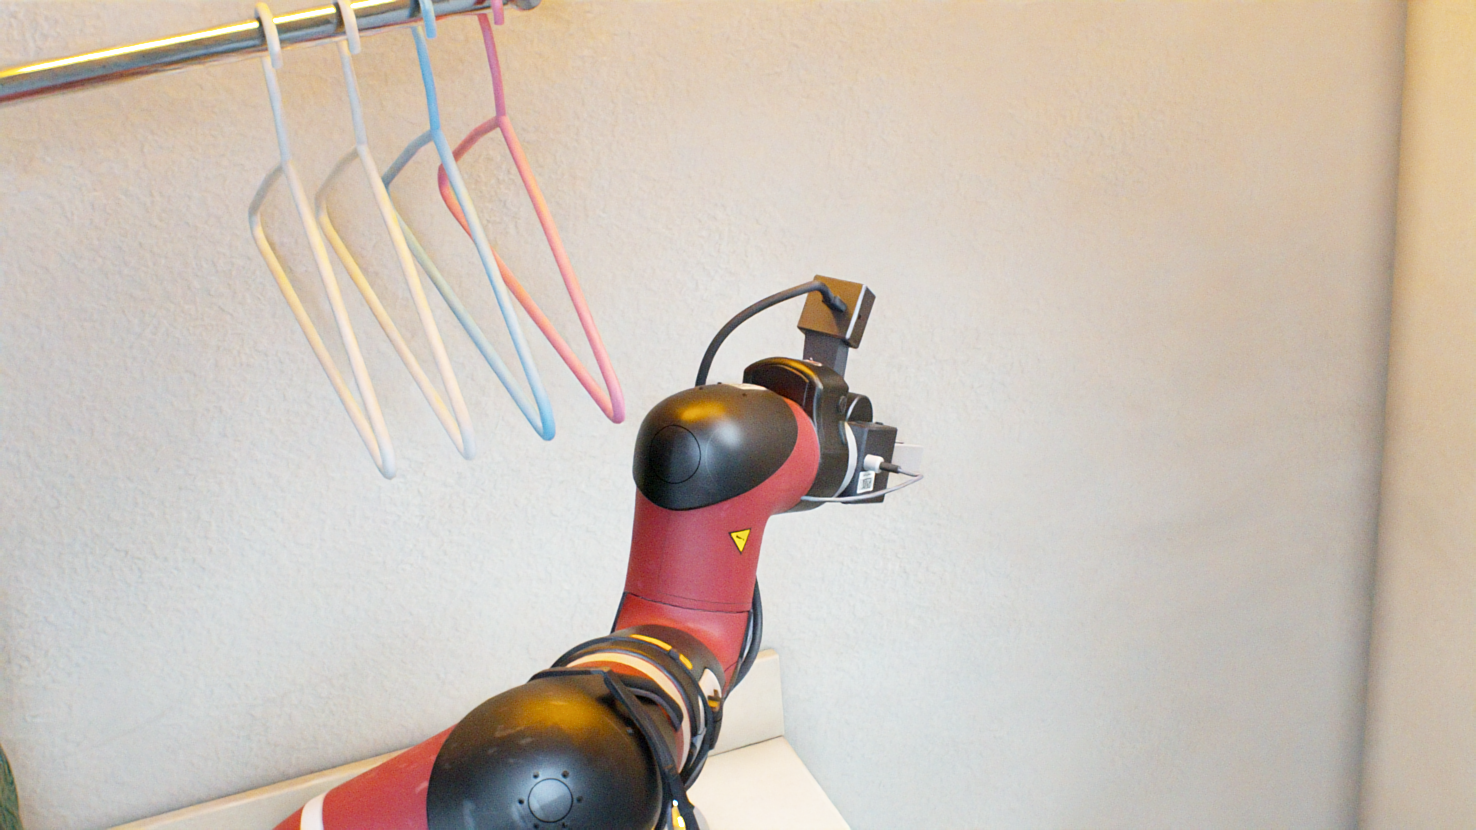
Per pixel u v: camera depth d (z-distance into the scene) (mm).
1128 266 2217
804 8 1989
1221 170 2210
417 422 2018
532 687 1222
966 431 2227
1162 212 2205
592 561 2138
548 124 1949
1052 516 2306
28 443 1899
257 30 1520
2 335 1854
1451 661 2393
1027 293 2188
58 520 1936
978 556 2293
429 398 1549
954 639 2325
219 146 1856
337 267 1934
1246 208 2238
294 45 1532
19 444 1896
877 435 1745
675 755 1266
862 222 2094
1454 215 2217
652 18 1943
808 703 2292
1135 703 2447
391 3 1545
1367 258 2316
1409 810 2534
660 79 1968
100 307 1874
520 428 2056
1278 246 2271
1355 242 2303
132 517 1959
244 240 1895
